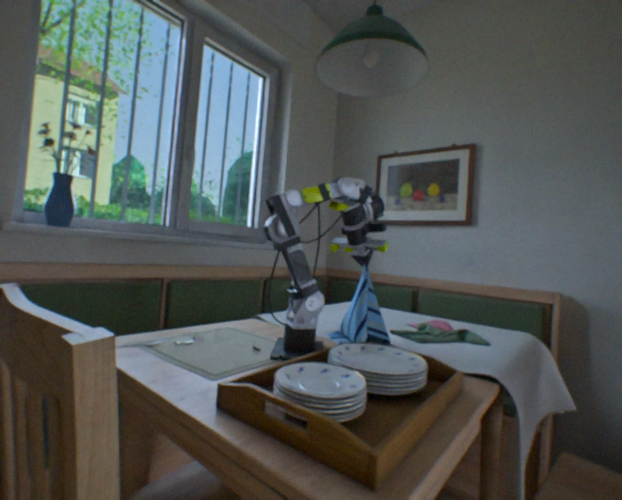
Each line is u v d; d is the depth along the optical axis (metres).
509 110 1.820
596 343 1.532
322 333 1.094
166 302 1.526
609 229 1.531
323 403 0.480
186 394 0.584
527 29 1.794
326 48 0.968
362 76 1.191
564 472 0.936
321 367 0.599
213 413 0.525
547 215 1.681
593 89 1.603
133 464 0.811
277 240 0.839
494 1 1.906
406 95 2.207
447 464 0.475
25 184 1.269
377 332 0.964
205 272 1.669
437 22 2.107
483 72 1.917
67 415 0.309
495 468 1.172
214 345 0.881
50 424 0.345
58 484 0.335
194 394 0.587
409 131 2.177
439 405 0.560
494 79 1.878
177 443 0.538
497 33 1.885
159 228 1.674
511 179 1.792
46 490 0.865
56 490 0.340
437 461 0.442
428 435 0.505
